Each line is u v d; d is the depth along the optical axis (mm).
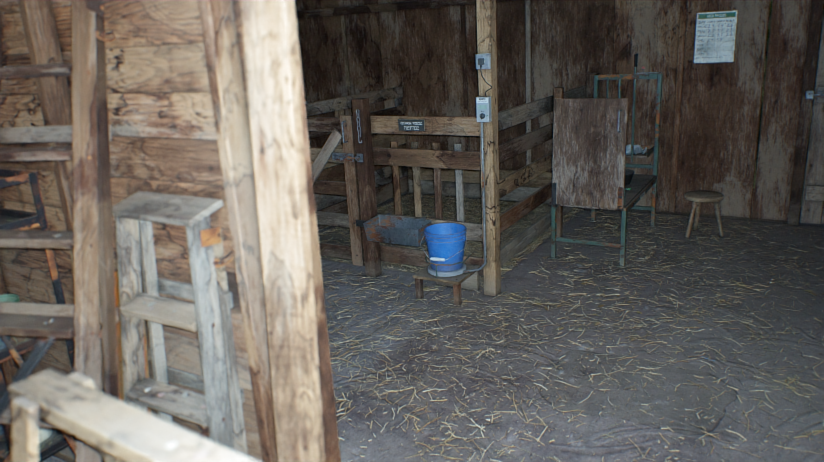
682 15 5439
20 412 1322
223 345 2039
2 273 2820
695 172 5731
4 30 2342
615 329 3743
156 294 2207
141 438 1176
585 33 5879
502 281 4561
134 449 1145
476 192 6843
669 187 5876
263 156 1595
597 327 3781
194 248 1900
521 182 4751
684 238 5241
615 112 4435
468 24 6411
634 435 2769
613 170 4520
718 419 2845
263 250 1650
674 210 5898
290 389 1690
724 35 5332
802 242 4992
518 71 6286
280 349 1682
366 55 7089
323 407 1975
